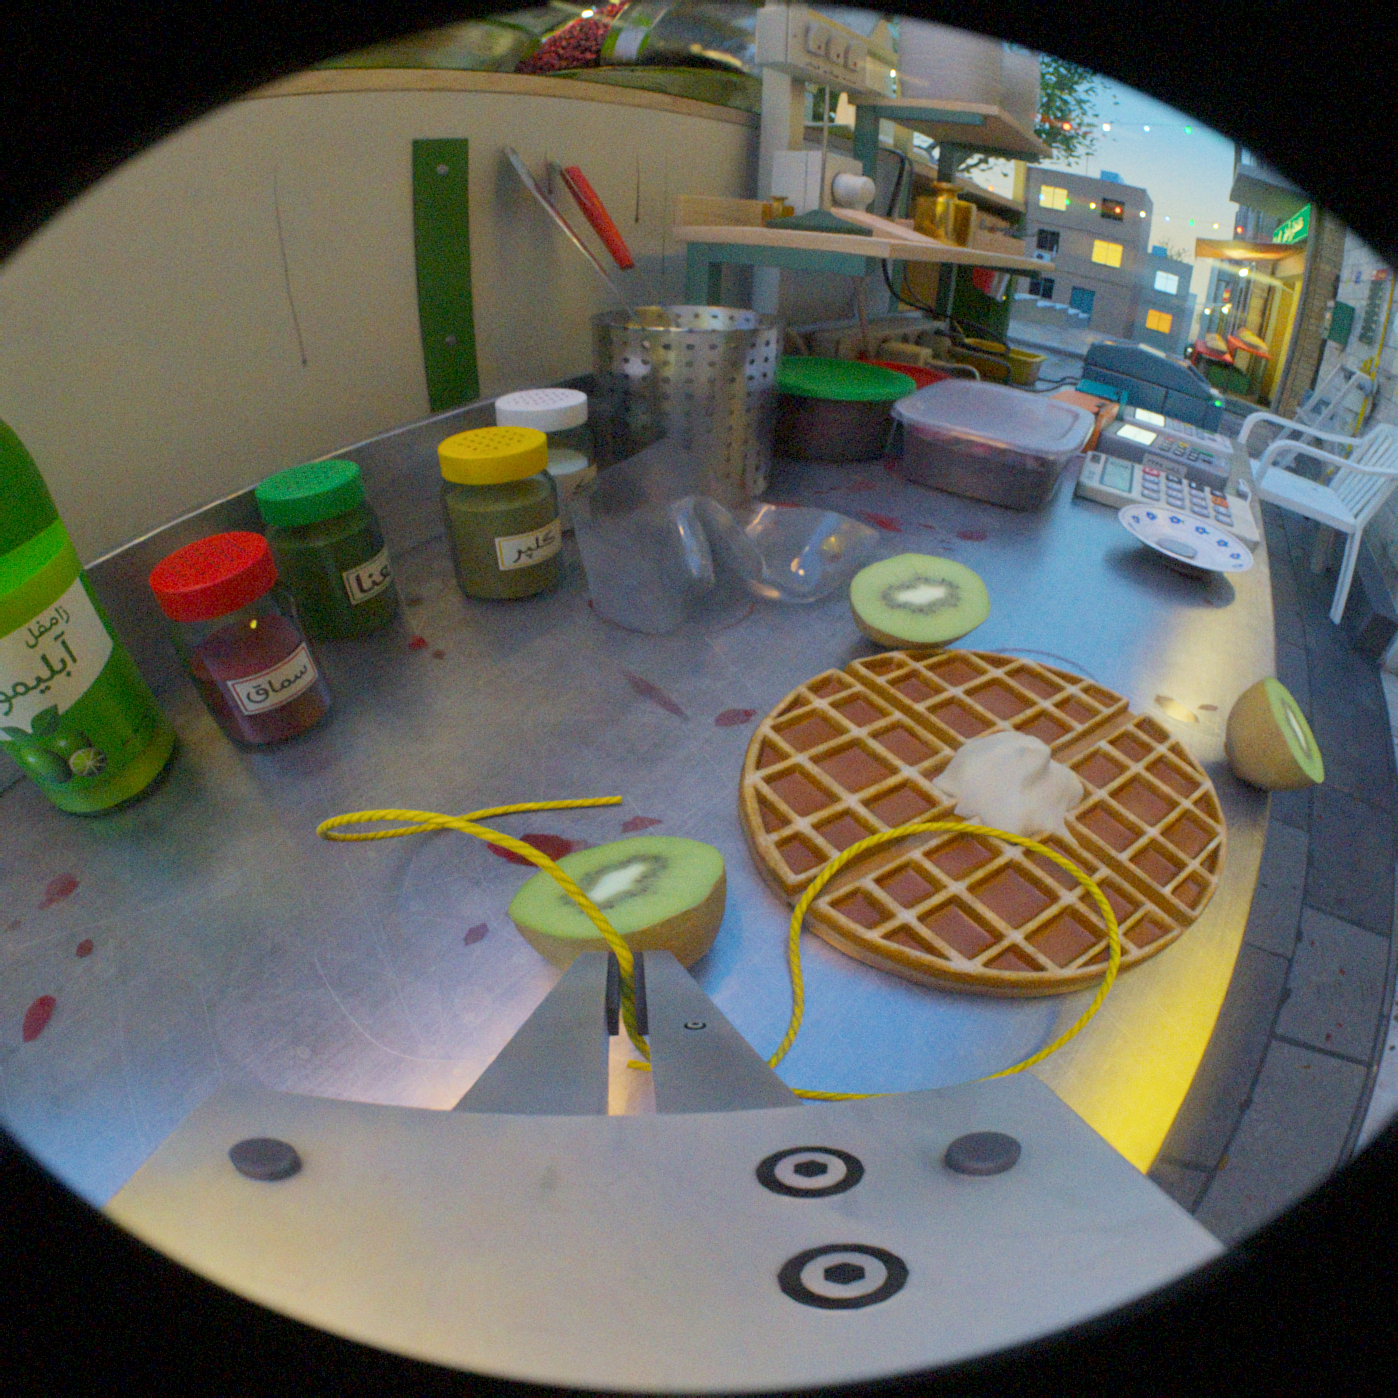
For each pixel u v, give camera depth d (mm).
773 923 222
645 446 415
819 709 280
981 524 448
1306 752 242
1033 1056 173
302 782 261
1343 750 1464
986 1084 60
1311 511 1810
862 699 289
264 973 194
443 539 414
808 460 522
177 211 209
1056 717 279
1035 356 817
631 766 275
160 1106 147
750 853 244
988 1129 51
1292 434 3675
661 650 331
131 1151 130
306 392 348
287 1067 168
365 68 209
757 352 376
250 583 227
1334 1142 659
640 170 418
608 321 414
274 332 307
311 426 365
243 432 331
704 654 329
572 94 319
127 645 279
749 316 423
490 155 321
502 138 316
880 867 221
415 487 382
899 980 204
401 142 271
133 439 277
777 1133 54
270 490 276
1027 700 288
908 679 300
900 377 511
